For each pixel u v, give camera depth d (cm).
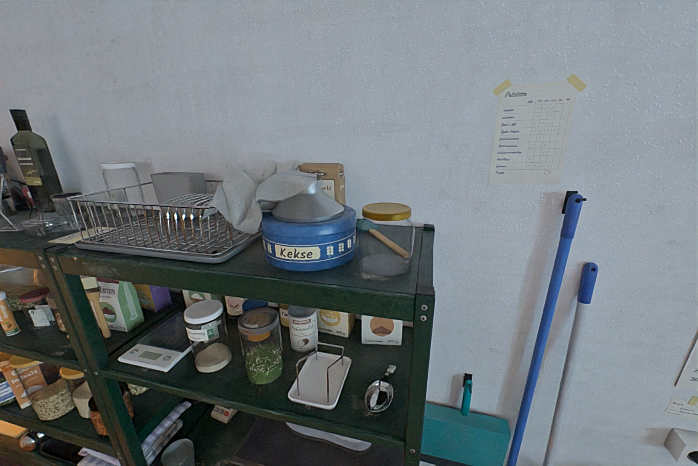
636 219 65.6
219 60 77.4
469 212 74.1
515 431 87.9
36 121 99.8
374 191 78.5
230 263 57.1
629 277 69.8
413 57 66.2
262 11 70.9
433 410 92.4
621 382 78.7
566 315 76.5
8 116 102.2
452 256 78.9
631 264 68.8
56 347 81.1
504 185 70.1
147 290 93.7
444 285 82.2
